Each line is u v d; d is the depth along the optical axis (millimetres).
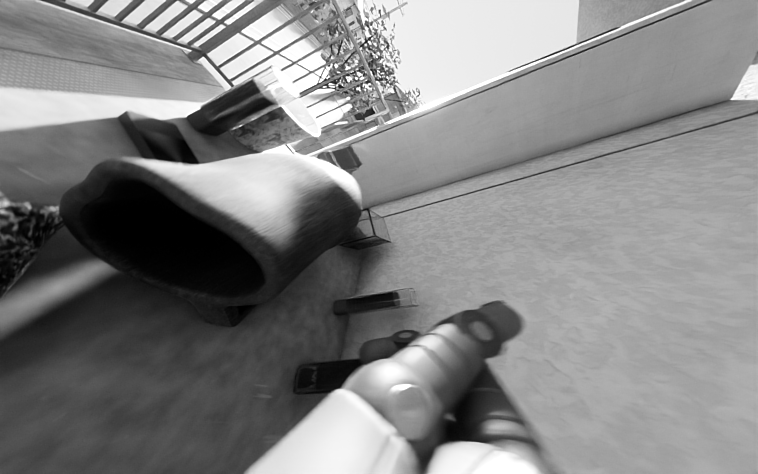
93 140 139
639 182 348
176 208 135
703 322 174
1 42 720
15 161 109
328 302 281
